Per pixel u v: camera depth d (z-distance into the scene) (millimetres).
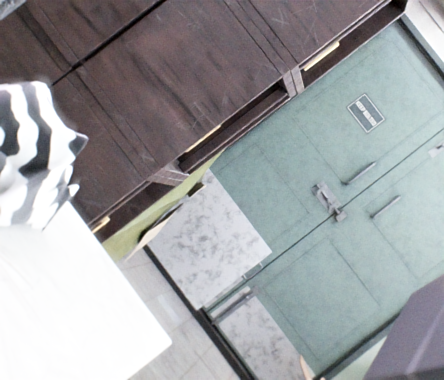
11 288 859
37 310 880
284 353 6715
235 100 1315
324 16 1324
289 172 6825
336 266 6758
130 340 1084
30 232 1026
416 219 6769
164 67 1322
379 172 6806
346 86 6866
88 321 993
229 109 1314
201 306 6657
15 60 1330
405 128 6827
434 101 6838
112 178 1311
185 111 1316
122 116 1318
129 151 1314
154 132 1315
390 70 6866
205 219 6742
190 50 1323
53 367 818
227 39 1322
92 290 1085
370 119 6837
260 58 1319
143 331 1160
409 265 6743
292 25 1324
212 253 6711
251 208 6811
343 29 1322
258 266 6774
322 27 1323
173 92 1318
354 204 6792
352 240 6770
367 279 6743
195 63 1321
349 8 1324
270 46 1320
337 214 6789
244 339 6732
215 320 6723
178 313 6301
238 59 1320
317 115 6854
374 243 6764
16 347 776
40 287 932
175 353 5503
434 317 81
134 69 1322
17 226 1000
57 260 1044
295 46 1321
